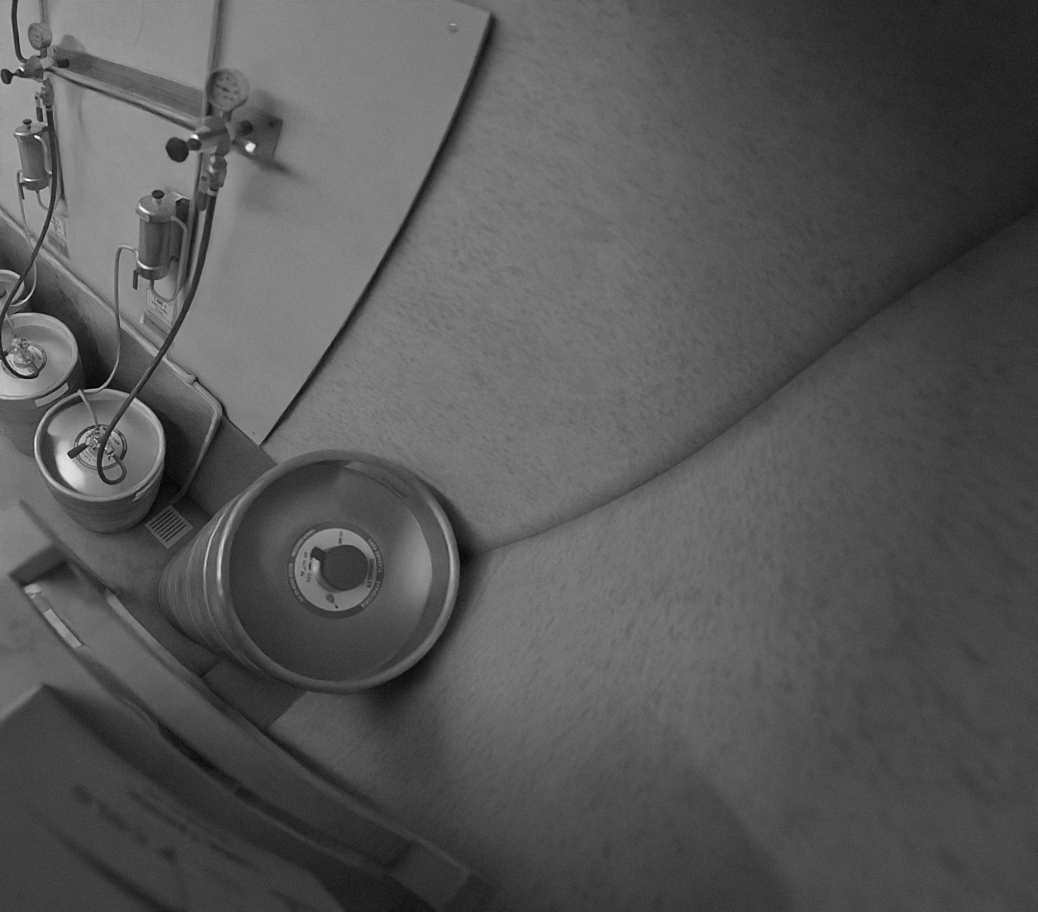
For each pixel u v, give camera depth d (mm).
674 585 122
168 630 1284
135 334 1119
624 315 264
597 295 286
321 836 175
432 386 523
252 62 467
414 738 265
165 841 83
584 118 227
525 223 328
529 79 253
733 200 118
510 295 376
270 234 611
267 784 156
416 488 557
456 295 435
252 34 442
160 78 596
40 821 63
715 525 112
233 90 451
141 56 600
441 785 156
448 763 182
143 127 695
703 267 167
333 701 495
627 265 246
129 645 239
